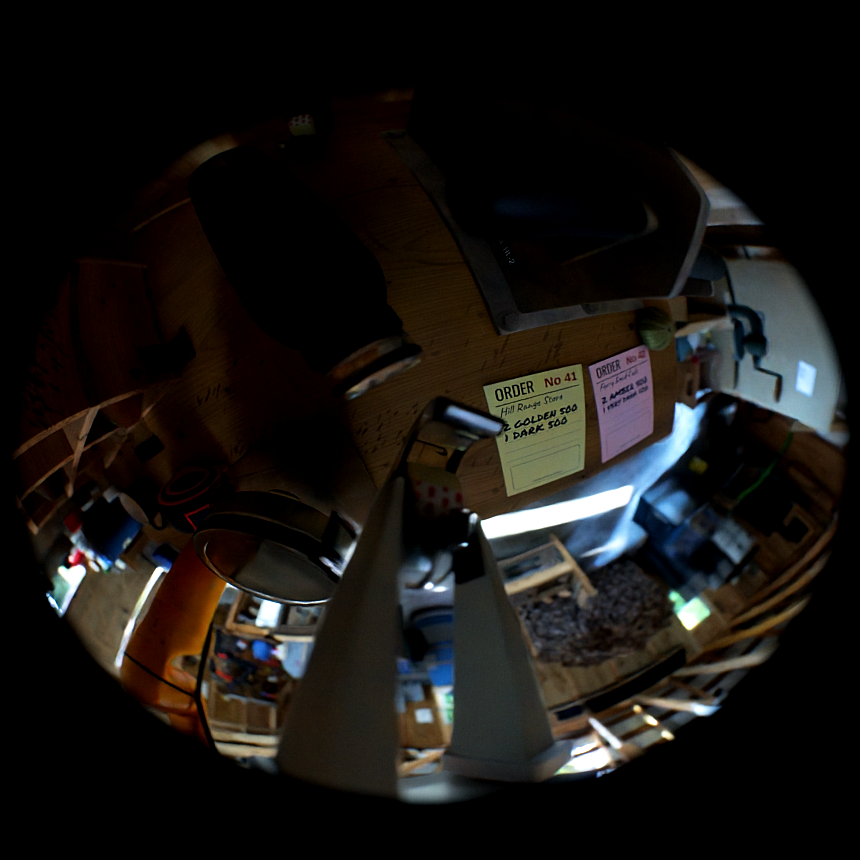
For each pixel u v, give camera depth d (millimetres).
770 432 1074
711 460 1950
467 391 201
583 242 51
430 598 2119
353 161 73
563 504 1630
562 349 191
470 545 84
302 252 63
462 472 241
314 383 180
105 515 129
